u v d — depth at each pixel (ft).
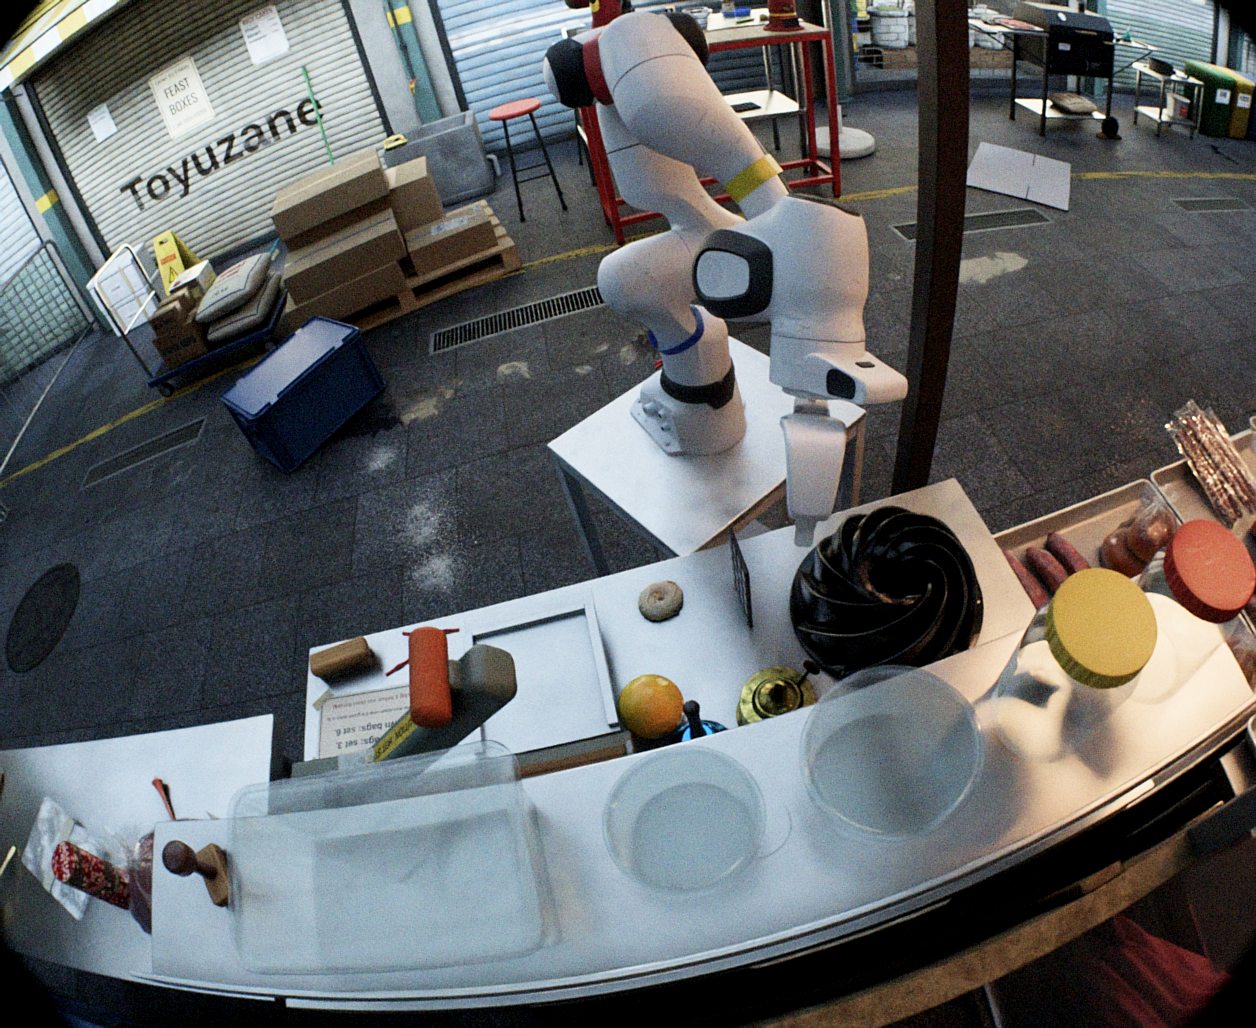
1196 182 10.786
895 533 2.666
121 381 12.301
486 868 1.459
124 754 3.222
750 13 10.381
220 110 12.563
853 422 3.864
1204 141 12.717
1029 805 1.302
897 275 9.185
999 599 2.655
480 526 7.319
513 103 11.326
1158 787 2.312
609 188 10.163
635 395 4.338
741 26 9.579
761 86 15.254
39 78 9.716
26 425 11.086
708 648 2.795
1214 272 8.353
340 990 1.253
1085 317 7.977
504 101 14.480
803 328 1.887
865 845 1.348
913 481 3.841
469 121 12.876
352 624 6.723
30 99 9.905
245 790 3.006
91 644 7.167
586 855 1.453
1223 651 1.374
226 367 11.177
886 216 10.441
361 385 9.111
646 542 6.790
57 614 7.680
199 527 8.263
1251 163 11.735
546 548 6.960
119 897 2.437
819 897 1.289
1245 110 12.156
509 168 14.801
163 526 8.463
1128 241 9.202
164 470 9.416
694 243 3.057
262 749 3.168
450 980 1.267
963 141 2.317
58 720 6.368
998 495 6.352
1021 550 3.503
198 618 7.146
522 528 7.195
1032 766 1.363
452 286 10.969
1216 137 13.034
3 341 14.436
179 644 6.920
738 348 4.484
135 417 10.930
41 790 3.063
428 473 8.039
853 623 2.498
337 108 13.550
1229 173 11.189
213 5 10.505
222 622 7.039
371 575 7.126
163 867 1.499
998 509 6.242
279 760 3.212
